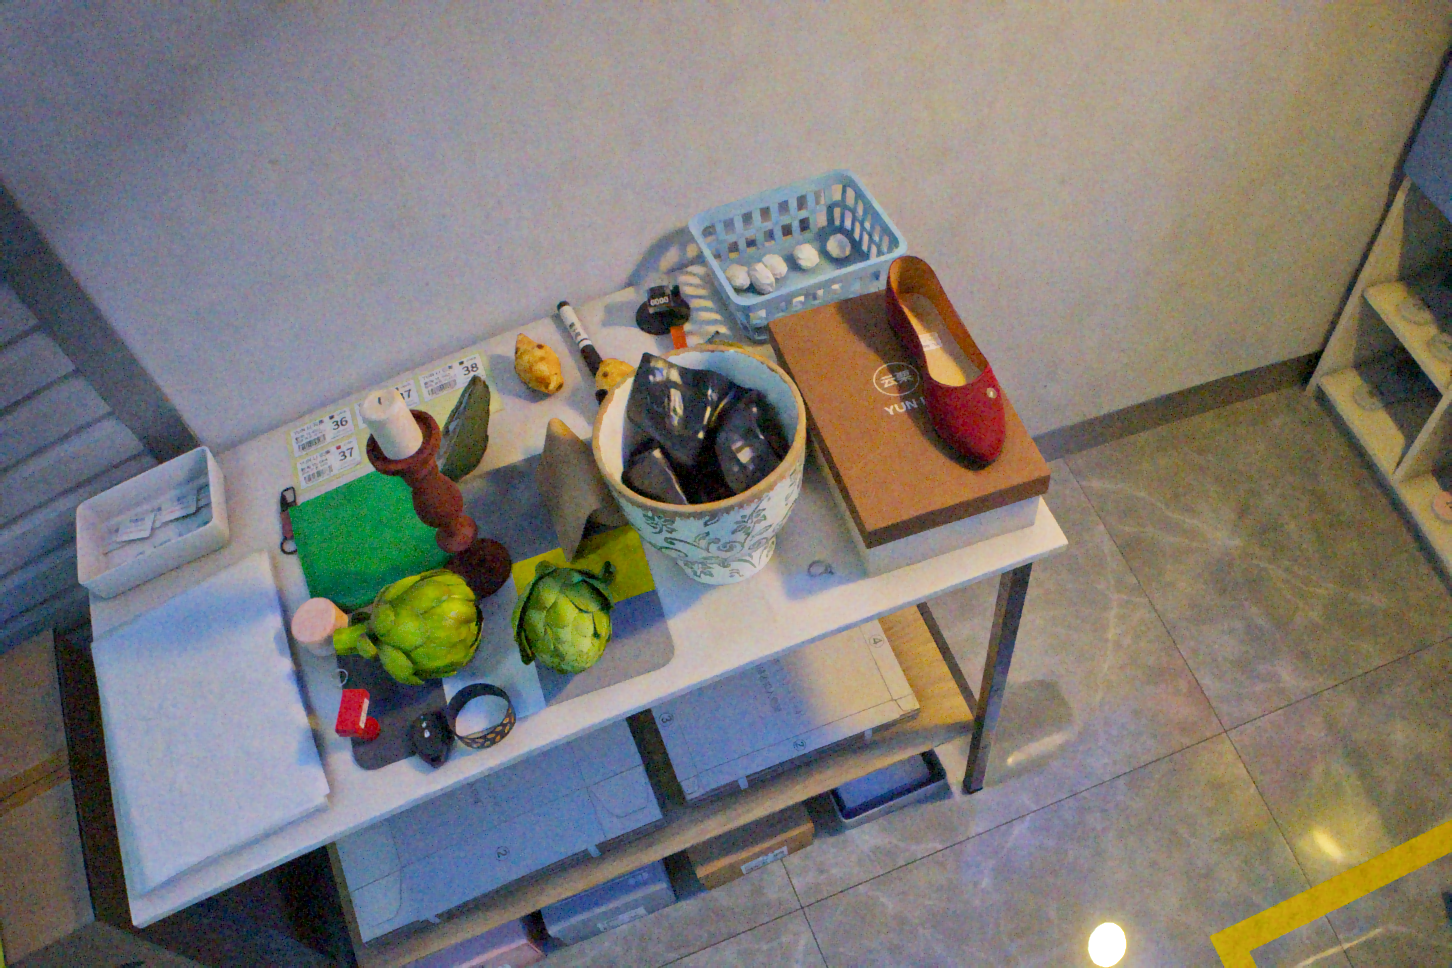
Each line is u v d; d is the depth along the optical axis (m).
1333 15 1.253
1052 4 1.123
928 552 1.143
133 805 1.061
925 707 1.653
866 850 1.838
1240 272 1.740
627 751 1.596
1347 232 1.728
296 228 1.015
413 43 0.888
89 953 1.166
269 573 1.145
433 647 1.033
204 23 0.768
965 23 1.113
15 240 0.846
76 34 0.713
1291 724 1.909
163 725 1.089
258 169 0.931
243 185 0.938
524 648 1.088
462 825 1.562
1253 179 1.529
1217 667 1.942
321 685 1.117
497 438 1.212
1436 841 1.842
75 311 0.953
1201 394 2.052
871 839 1.844
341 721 1.036
